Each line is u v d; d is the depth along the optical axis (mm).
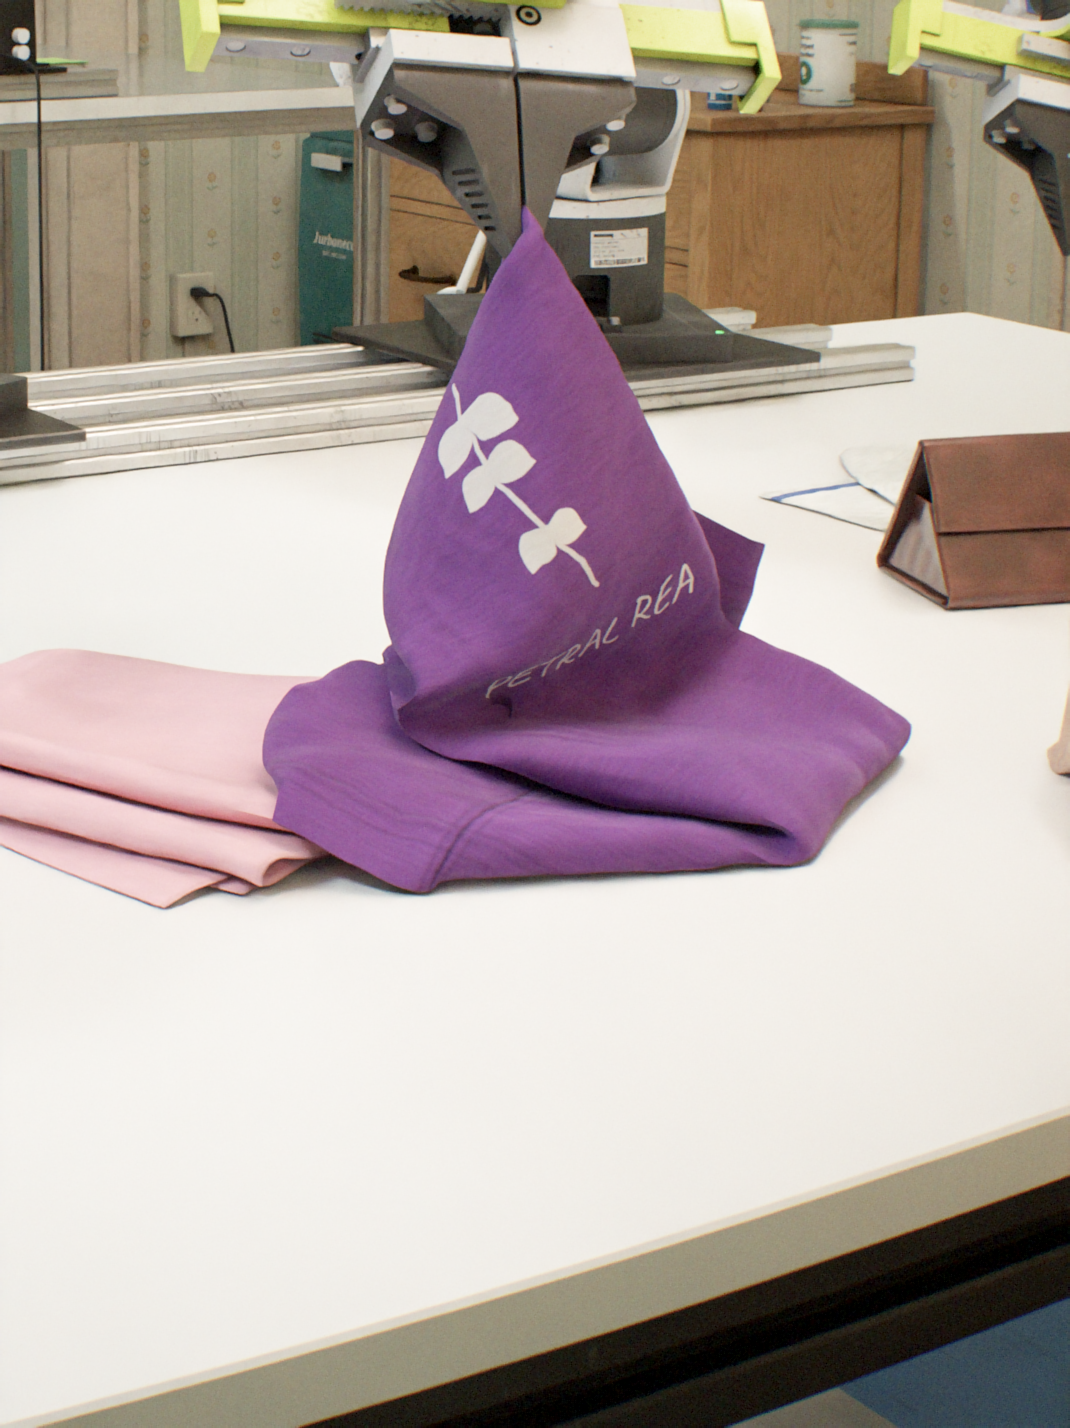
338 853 735
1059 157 1105
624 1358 555
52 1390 484
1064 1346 1538
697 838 745
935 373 1495
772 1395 581
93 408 1313
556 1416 556
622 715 817
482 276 1546
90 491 1212
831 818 766
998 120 1121
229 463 1268
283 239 4829
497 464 790
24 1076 620
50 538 1127
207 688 844
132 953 693
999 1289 611
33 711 834
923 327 1649
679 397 1394
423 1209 554
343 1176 570
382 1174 570
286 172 4802
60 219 4627
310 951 693
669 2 852
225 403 1351
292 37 816
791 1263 559
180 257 4734
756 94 853
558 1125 592
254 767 792
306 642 974
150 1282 525
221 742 808
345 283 4603
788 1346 581
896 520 1054
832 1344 587
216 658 955
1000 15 1121
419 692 777
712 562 820
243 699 833
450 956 689
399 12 824
